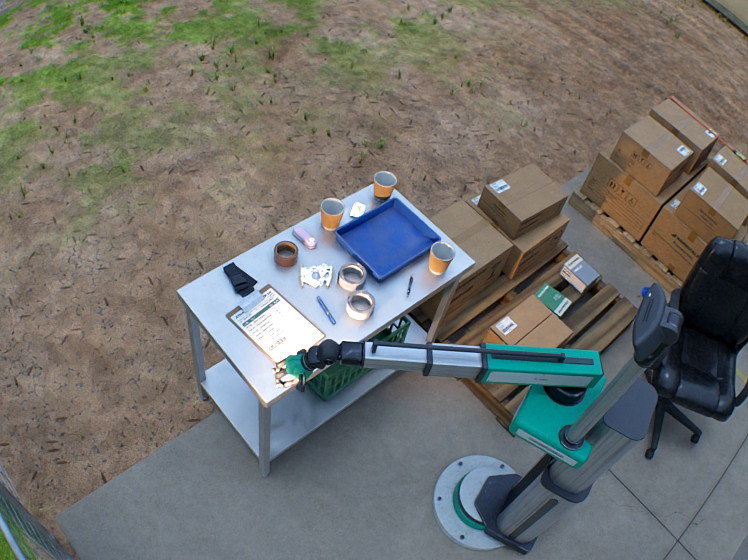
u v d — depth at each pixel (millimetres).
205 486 2931
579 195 4309
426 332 3491
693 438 3404
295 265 2665
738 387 3713
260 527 2860
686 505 3192
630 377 1678
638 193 3956
